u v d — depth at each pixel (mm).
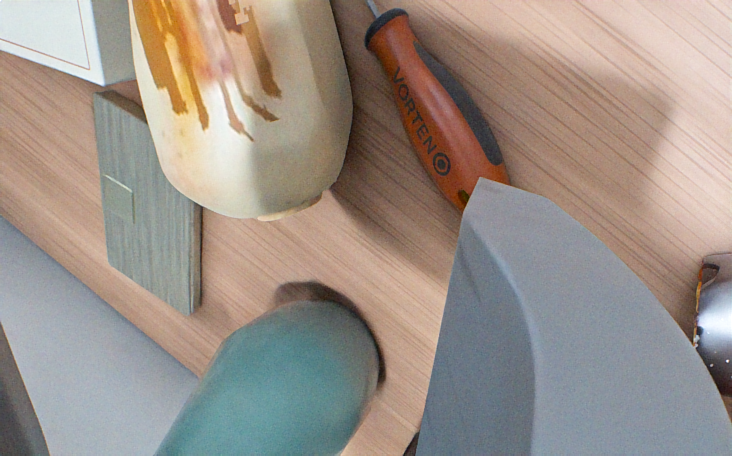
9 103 296
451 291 71
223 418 213
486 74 198
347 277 269
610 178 200
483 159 192
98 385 325
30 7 208
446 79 189
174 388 348
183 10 153
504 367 53
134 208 285
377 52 191
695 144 184
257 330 237
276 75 167
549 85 192
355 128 228
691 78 175
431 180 205
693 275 207
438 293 254
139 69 169
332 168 203
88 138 287
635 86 182
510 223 67
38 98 286
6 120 304
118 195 282
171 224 280
